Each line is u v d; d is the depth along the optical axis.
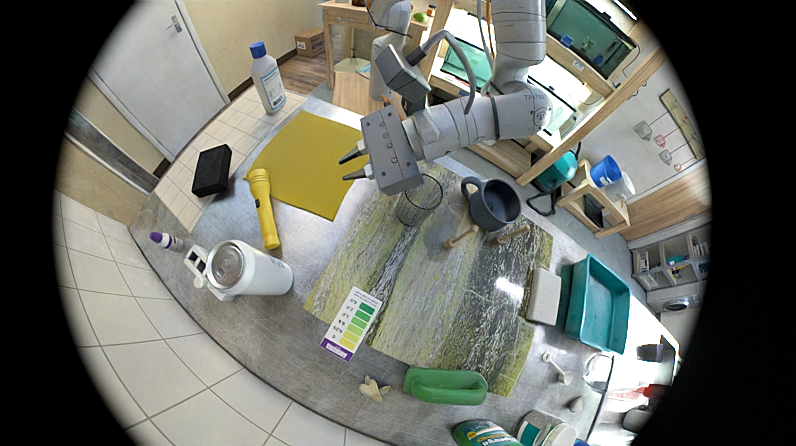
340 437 0.221
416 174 0.248
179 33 0.747
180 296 0.290
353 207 0.402
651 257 1.372
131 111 0.746
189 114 1.287
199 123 1.444
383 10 0.320
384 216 0.401
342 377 0.290
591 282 0.402
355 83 0.657
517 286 0.379
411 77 0.142
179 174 0.380
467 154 1.682
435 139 0.205
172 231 0.331
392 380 0.297
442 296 0.358
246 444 0.123
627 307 0.334
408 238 0.390
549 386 0.300
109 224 0.237
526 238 0.423
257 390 0.232
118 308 0.136
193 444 0.080
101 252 0.166
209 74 1.245
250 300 0.315
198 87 1.220
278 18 1.457
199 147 0.414
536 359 0.325
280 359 0.287
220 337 0.280
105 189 0.308
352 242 0.375
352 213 0.398
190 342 0.220
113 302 0.133
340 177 0.420
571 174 1.319
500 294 0.369
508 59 0.178
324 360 0.298
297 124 0.462
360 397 0.280
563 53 0.664
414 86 0.153
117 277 0.173
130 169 0.906
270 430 0.167
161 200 0.349
